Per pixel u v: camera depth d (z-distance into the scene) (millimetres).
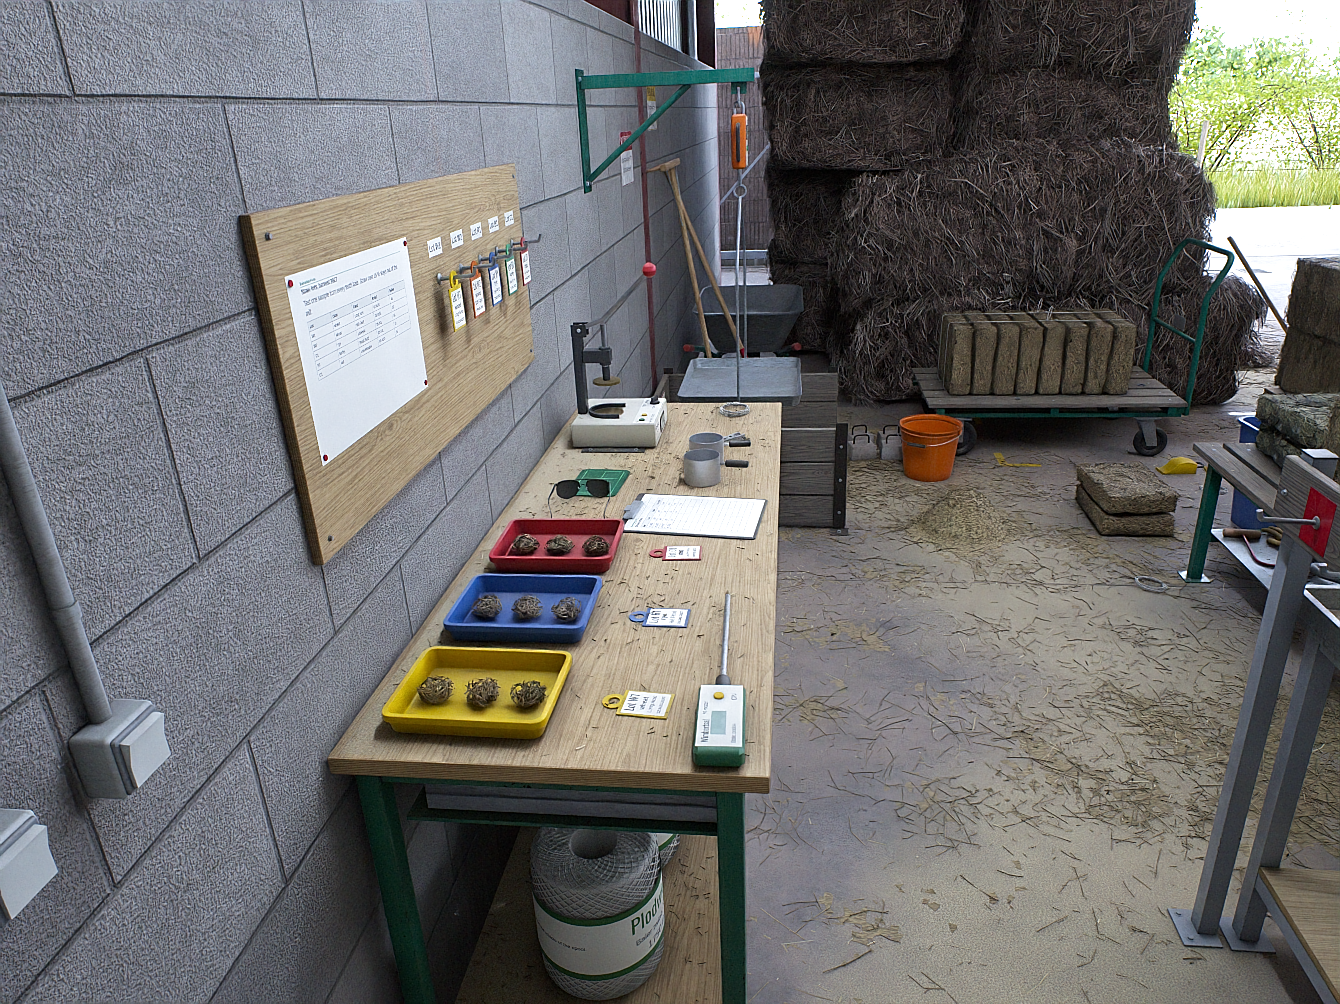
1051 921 2068
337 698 1409
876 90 5790
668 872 2000
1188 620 3222
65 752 878
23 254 825
